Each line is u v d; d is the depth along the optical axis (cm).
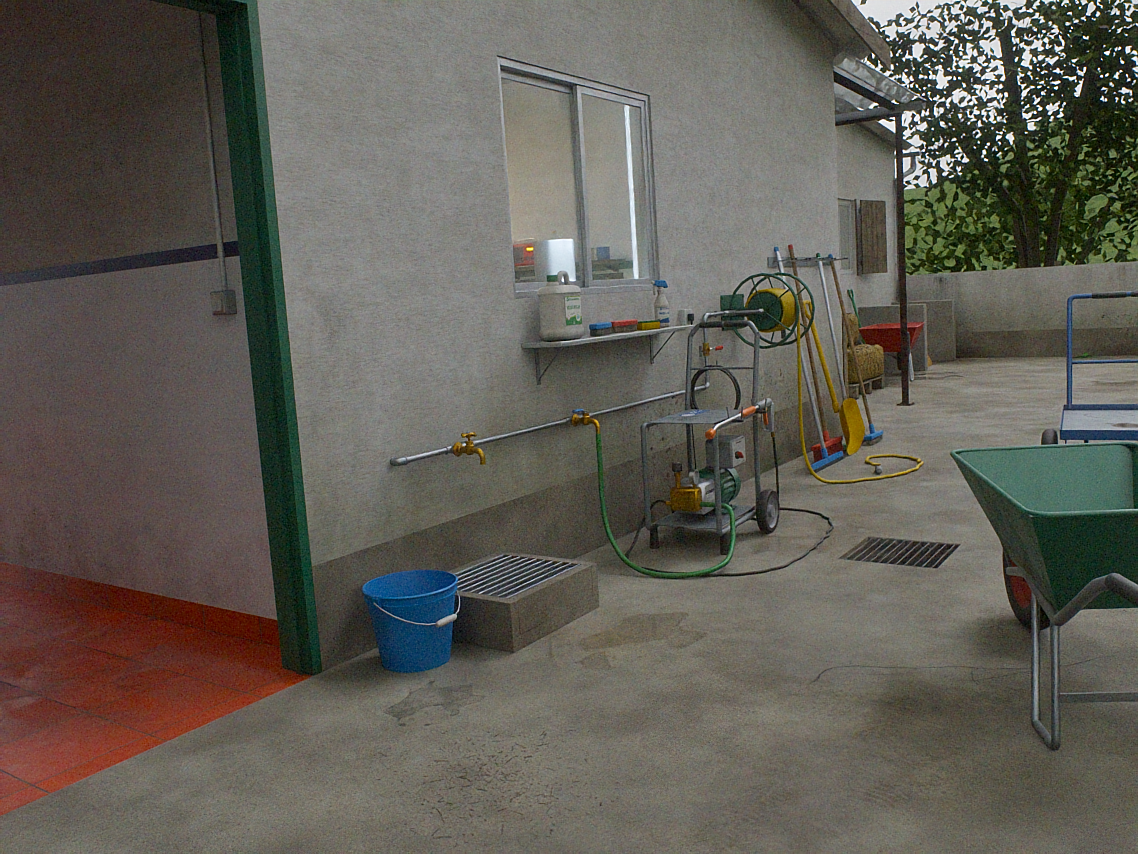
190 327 344.2
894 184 1329.8
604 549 444.8
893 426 754.0
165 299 350.3
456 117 363.1
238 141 296.5
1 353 424.0
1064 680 271.1
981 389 953.6
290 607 311.3
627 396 466.9
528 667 307.7
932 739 242.0
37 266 397.1
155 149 341.7
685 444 516.0
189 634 360.6
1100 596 231.0
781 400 621.4
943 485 532.5
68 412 398.8
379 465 334.1
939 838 199.0
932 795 215.8
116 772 251.9
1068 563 225.7
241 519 342.7
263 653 335.4
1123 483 286.2
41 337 402.9
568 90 430.9
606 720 265.6
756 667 295.7
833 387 699.3
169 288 348.0
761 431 596.6
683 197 509.5
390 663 311.0
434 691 293.1
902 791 218.4
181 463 358.5
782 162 616.5
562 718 268.6
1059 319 1242.1
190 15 321.3
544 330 395.2
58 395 401.5
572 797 225.6
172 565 371.1
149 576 381.3
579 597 351.9
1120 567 225.4
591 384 441.1
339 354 318.4
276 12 295.0
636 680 291.8
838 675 285.5
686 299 514.1
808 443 661.1
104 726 281.6
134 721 284.0
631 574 402.5
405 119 341.2
